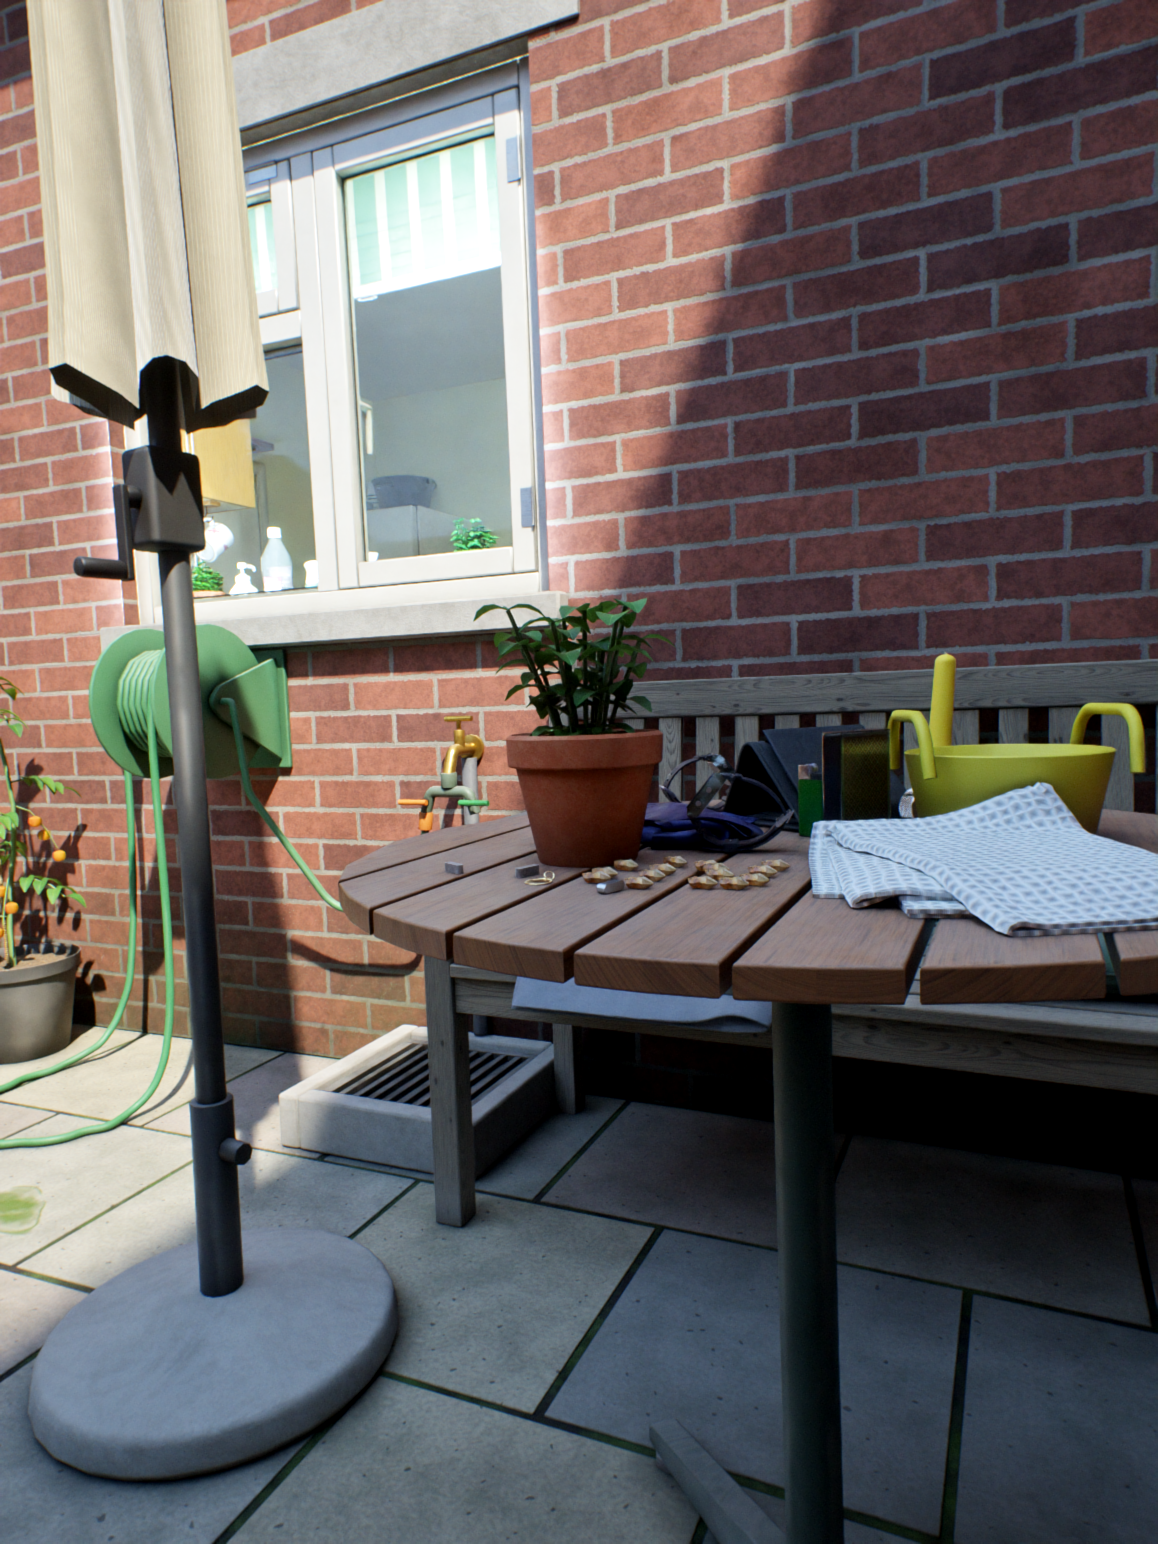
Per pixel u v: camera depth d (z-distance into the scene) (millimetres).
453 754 2096
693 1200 1685
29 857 2799
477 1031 2208
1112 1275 1448
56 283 1144
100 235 1146
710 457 1913
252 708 2295
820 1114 803
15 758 2784
